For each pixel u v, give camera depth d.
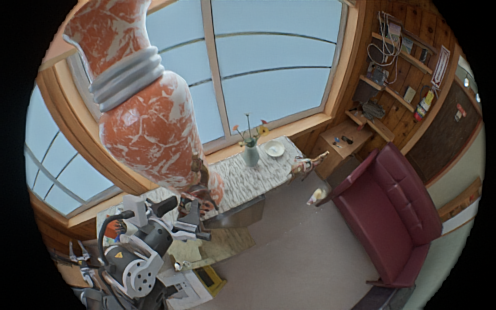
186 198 0.245
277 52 0.561
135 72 0.136
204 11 0.284
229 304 0.623
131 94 0.150
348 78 0.790
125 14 0.055
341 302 0.492
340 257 0.864
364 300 0.367
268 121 0.922
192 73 0.490
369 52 0.654
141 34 0.116
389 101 0.903
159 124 0.194
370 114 1.073
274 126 0.974
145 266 0.076
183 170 0.319
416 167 1.275
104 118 0.134
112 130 0.138
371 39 0.557
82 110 0.191
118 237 0.378
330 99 1.003
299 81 0.774
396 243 0.475
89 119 0.241
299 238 1.065
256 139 0.570
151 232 0.123
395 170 0.670
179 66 0.436
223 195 0.615
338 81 0.842
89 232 0.457
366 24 0.429
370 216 0.710
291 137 0.997
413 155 1.331
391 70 0.711
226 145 0.873
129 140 0.161
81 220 0.331
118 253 0.063
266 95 0.746
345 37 0.569
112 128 0.138
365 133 1.256
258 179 0.675
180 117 0.237
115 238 0.366
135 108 0.155
